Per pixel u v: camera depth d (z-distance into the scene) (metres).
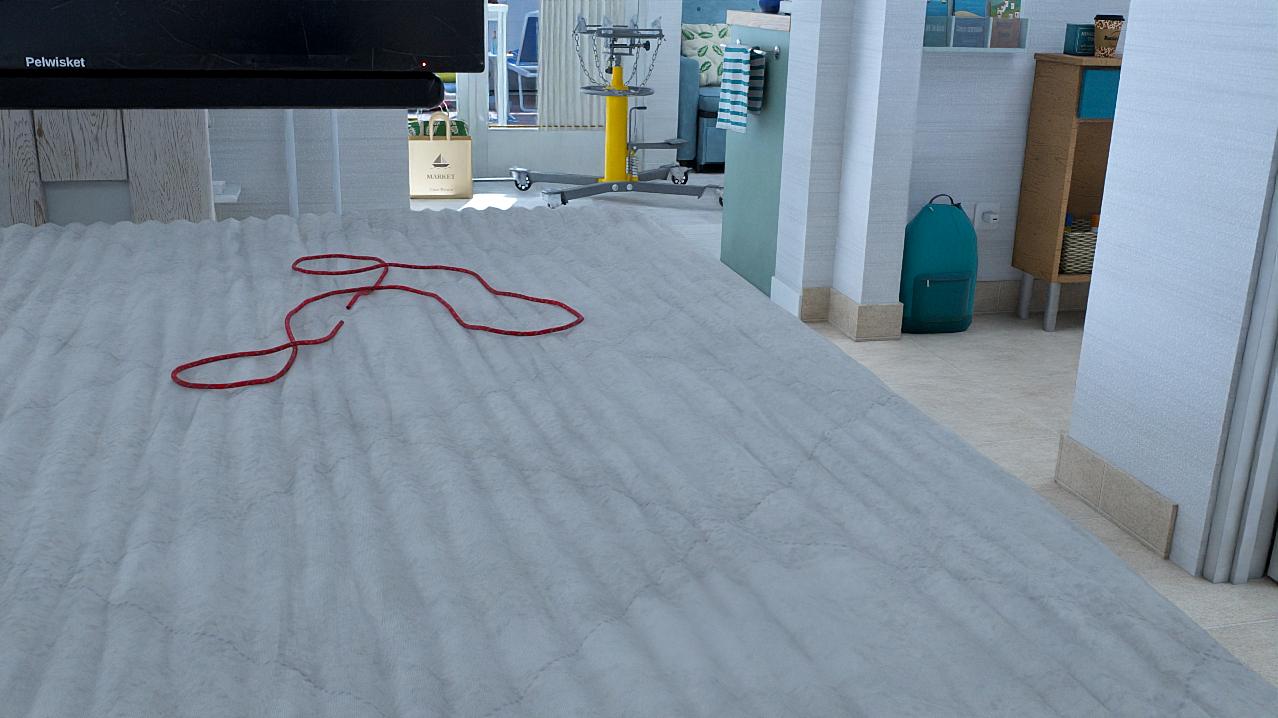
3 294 1.135
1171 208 2.138
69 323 1.055
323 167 3.170
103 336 1.013
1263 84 1.909
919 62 3.271
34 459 0.770
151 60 1.464
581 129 6.002
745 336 1.063
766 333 1.062
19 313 1.080
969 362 3.307
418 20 1.526
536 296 1.180
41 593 0.598
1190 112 2.077
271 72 1.520
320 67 1.515
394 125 3.183
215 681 0.527
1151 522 2.214
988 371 3.234
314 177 3.172
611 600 0.616
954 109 3.567
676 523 0.697
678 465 0.784
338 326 1.051
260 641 0.566
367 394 0.894
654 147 5.530
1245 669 0.573
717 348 1.024
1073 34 3.458
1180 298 2.126
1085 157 3.700
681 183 5.996
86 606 0.587
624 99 5.401
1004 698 0.533
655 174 5.812
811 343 1.039
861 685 0.540
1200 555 2.113
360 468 0.764
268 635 0.568
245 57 1.489
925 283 3.492
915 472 0.773
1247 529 2.065
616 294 1.196
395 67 1.537
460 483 0.739
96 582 0.611
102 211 1.617
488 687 0.530
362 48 1.520
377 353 0.990
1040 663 0.559
